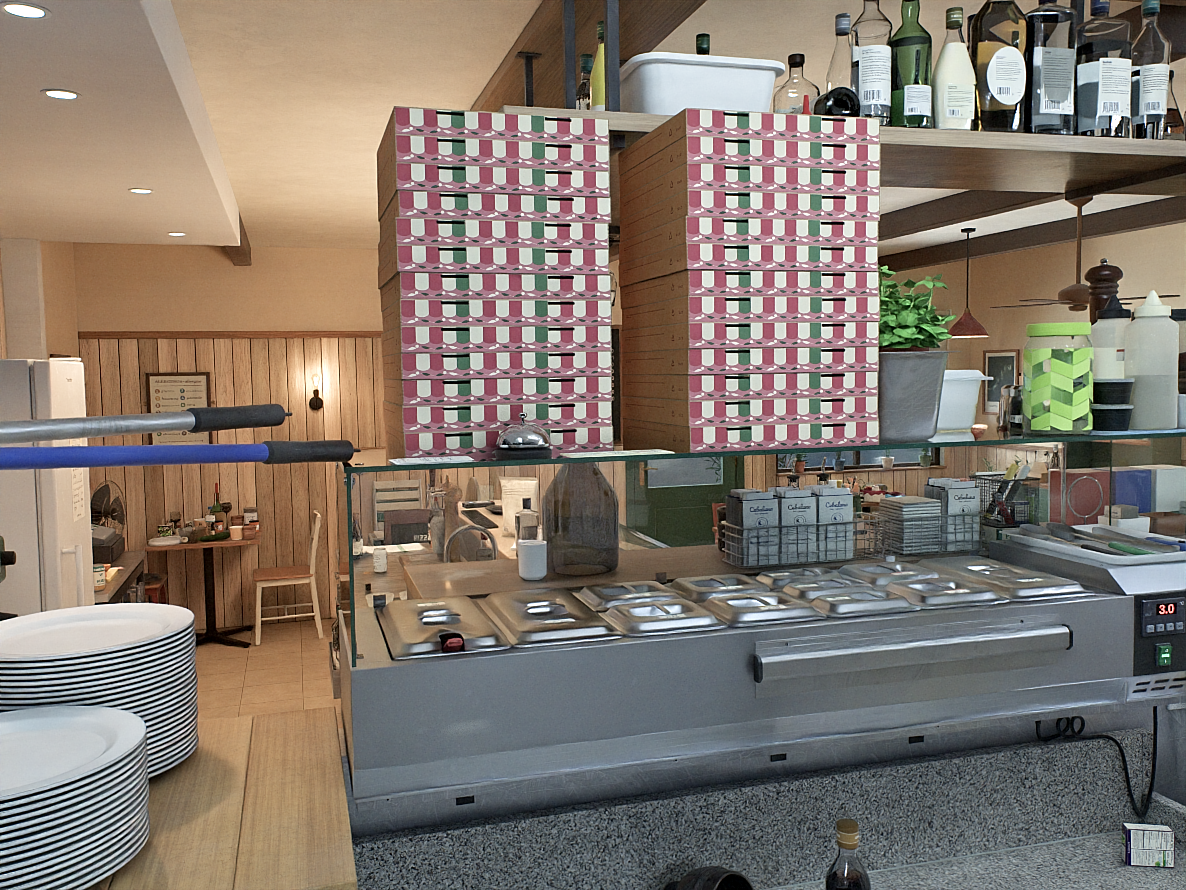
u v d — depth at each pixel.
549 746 1.510
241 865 1.220
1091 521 2.472
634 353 1.789
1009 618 1.726
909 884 1.915
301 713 1.754
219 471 7.324
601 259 1.591
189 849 1.265
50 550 3.507
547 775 1.530
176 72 2.560
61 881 1.120
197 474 7.283
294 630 7.276
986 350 8.810
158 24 2.223
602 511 2.000
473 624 1.585
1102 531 2.143
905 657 1.643
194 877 1.195
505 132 1.536
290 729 1.677
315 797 1.408
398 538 6.836
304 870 1.204
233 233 5.142
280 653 6.686
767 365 1.585
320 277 7.444
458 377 1.537
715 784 1.900
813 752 1.955
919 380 1.690
